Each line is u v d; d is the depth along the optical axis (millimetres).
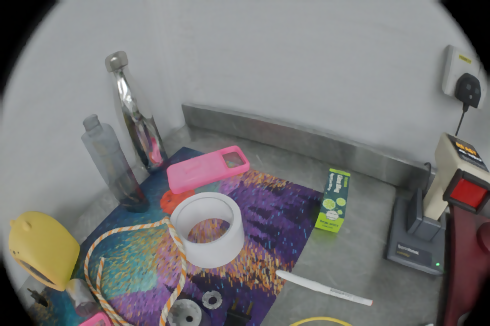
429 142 345
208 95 584
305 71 410
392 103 351
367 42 306
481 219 262
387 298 239
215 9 402
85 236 350
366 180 401
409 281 248
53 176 350
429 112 312
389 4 236
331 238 323
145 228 360
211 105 603
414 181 351
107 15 325
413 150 377
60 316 225
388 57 302
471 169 152
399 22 248
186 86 581
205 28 448
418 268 249
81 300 221
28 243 200
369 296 248
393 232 297
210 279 291
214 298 271
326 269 288
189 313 230
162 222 343
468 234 251
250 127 494
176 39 486
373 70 334
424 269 243
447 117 292
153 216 378
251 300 266
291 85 447
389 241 291
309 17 330
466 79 198
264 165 454
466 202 168
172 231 283
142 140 399
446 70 236
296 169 439
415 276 251
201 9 416
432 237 263
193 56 516
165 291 278
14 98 222
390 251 275
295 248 317
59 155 353
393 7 236
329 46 350
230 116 504
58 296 252
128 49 413
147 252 326
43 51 240
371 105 379
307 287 267
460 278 204
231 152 493
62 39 265
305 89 437
